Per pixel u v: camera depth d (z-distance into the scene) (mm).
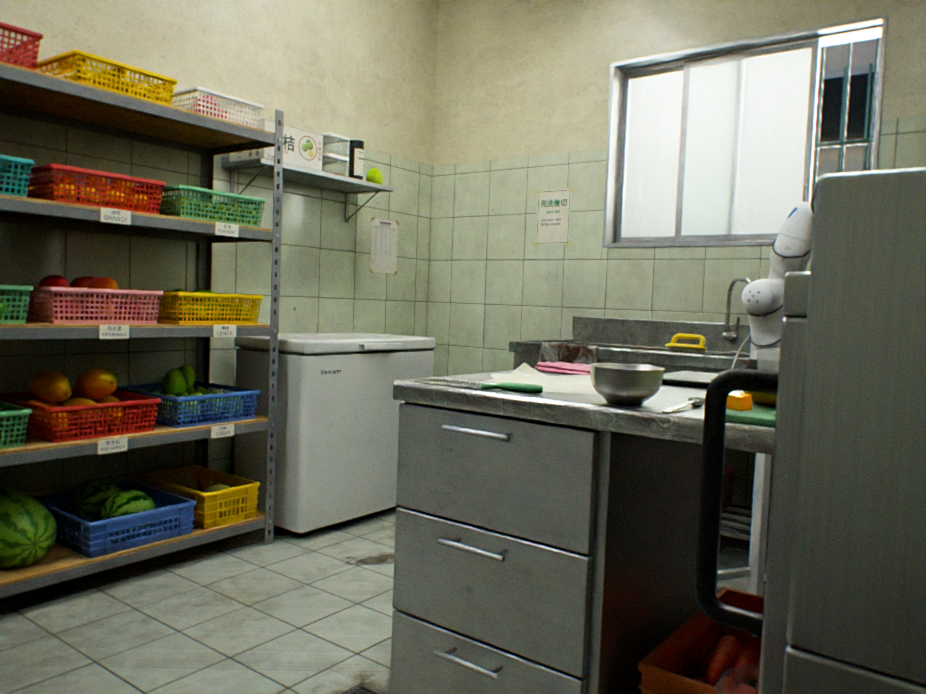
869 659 326
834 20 3154
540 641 1344
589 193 3861
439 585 1484
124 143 2954
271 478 3012
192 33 3160
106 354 2952
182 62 3132
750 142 3450
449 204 4414
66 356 2828
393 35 4142
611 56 3771
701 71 3580
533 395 1368
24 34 2194
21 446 2280
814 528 338
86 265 2866
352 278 4011
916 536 314
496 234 4217
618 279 3774
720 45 3437
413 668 1530
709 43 3473
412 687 1533
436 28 4433
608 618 1315
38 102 2545
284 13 3537
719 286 3469
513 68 4125
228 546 2979
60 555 2474
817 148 3429
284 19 3539
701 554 407
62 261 2793
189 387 3023
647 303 3684
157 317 2798
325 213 3826
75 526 2505
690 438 1158
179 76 3125
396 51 4170
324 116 3778
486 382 1511
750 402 1178
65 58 2356
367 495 3349
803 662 342
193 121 2632
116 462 3013
